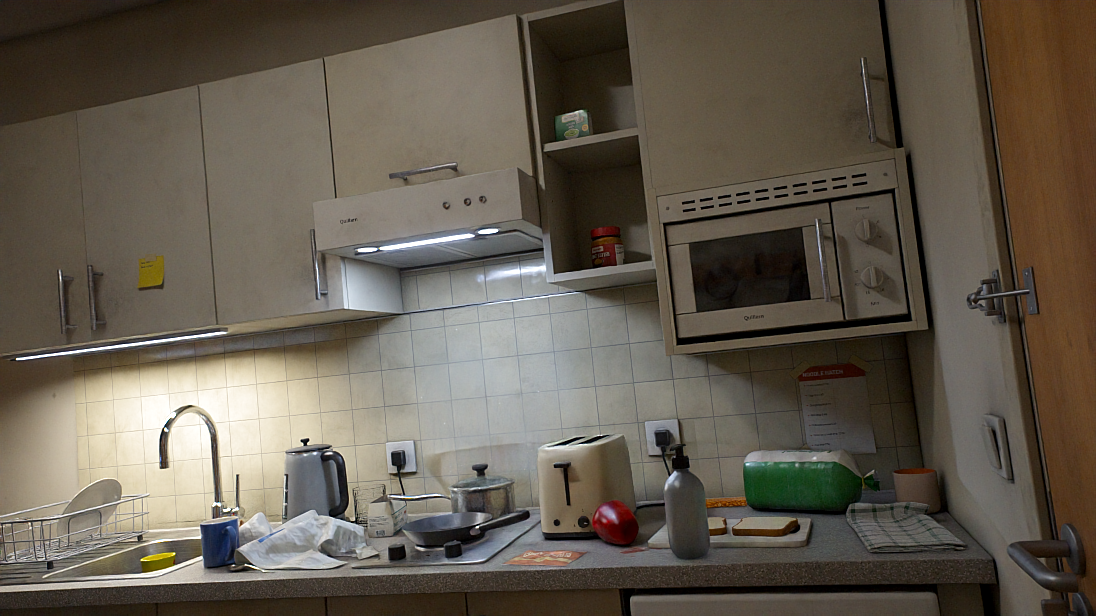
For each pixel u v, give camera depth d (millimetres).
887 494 1829
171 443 2406
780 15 1671
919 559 1286
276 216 1988
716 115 1699
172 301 2062
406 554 1672
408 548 1730
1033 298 901
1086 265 747
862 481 1666
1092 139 702
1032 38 818
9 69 2644
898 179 1526
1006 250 972
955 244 1250
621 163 2016
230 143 2033
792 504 1710
